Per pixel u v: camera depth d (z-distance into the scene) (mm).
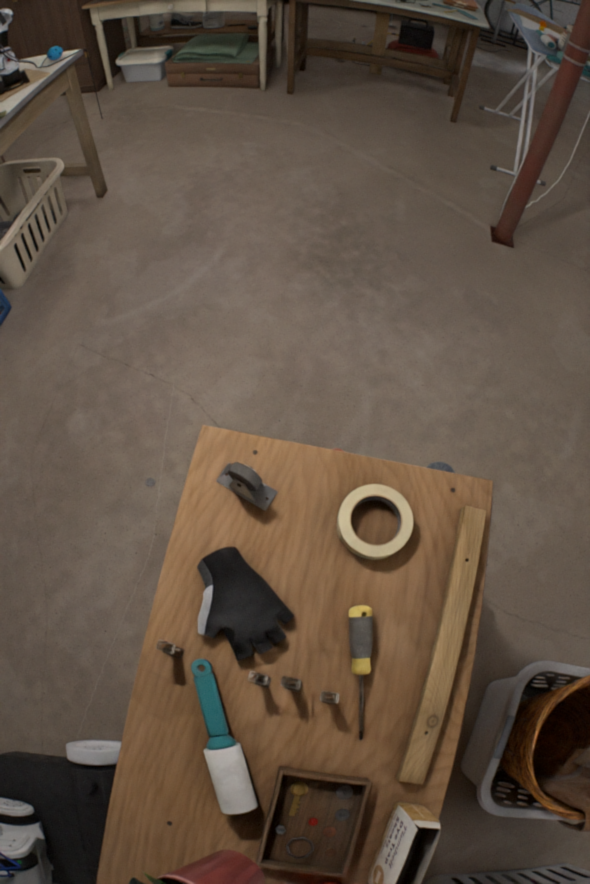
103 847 543
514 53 3464
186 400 1806
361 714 643
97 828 1045
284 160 2397
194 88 2783
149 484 1659
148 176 2342
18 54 2429
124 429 1756
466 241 2182
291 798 592
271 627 684
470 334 1955
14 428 1749
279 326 1942
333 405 1809
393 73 2958
